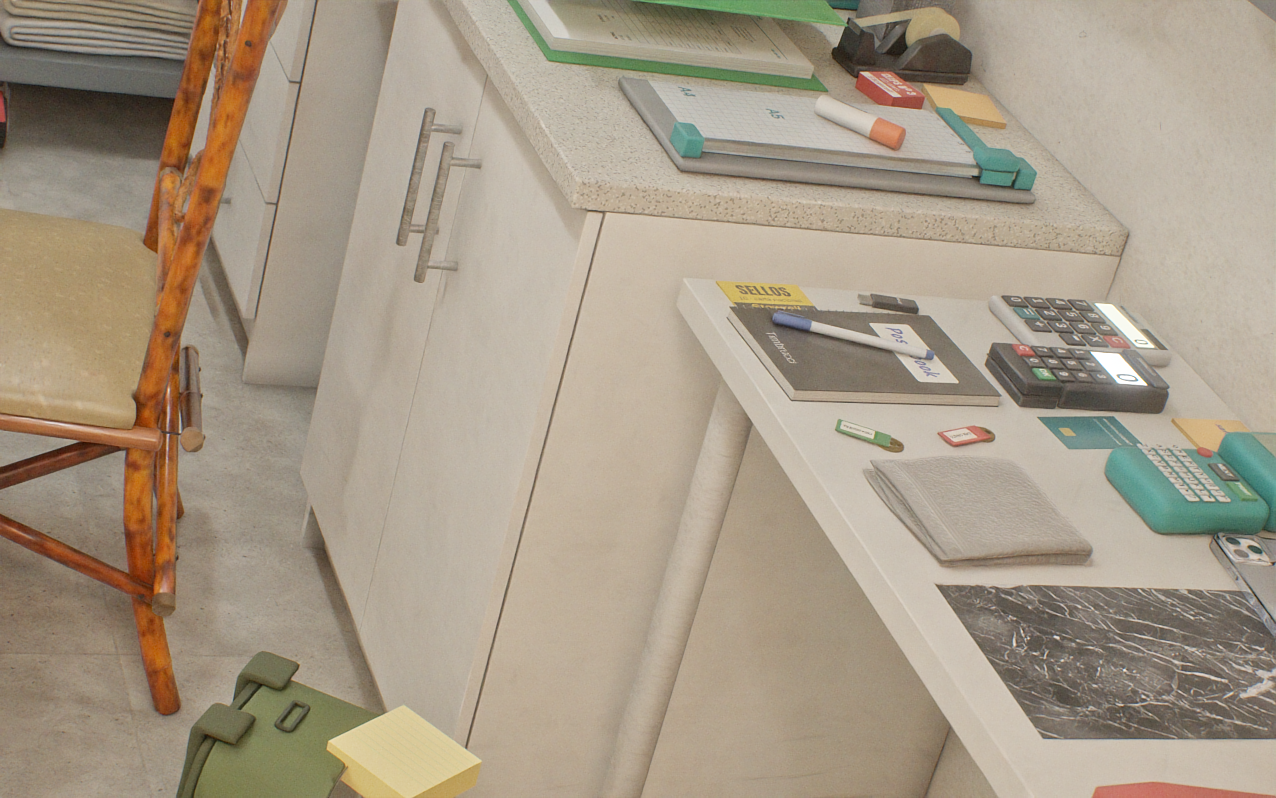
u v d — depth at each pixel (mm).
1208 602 2029
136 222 3965
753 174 2415
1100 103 2615
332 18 3361
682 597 2426
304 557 3248
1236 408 2371
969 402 2240
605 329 2410
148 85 4074
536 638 2576
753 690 2705
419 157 2694
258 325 3563
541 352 2432
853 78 2746
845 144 2529
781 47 2727
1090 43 2639
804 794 2808
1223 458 2199
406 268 2851
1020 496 2072
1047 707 1831
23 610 3001
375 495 2914
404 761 2317
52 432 2686
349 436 3026
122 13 4110
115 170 4110
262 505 3332
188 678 2963
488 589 2536
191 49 2968
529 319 2469
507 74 2514
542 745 2652
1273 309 2327
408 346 2828
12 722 2813
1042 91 2722
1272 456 2184
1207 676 1926
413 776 2301
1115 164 2583
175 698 2891
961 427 2201
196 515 3273
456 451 2653
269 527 3290
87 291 2855
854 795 2833
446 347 2703
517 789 2672
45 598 3033
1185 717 1866
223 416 3509
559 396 2433
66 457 2748
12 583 3043
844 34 2763
